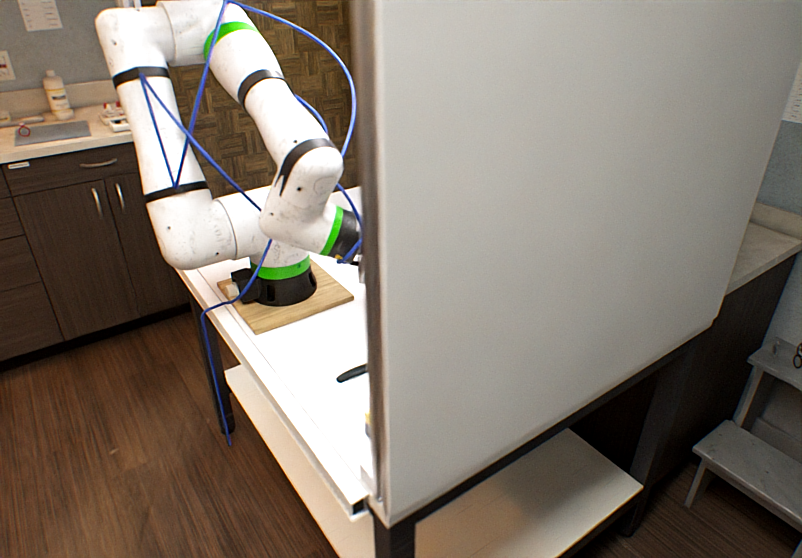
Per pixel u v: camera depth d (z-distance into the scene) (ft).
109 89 8.100
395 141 1.752
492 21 1.780
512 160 2.102
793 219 5.061
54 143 6.440
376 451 2.513
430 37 1.670
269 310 4.045
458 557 4.313
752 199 3.590
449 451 2.679
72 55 7.720
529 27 1.881
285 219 3.316
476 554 4.336
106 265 7.340
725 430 5.416
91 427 6.509
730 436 5.348
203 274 4.591
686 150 2.834
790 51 3.069
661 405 4.493
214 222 3.598
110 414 6.697
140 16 3.407
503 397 2.766
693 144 2.851
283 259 3.948
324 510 4.676
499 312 2.451
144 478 5.881
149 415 6.689
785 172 5.067
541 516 4.633
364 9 1.617
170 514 5.504
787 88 3.235
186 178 3.512
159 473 5.941
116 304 7.632
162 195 3.459
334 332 3.899
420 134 1.798
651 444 4.694
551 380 2.984
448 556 4.321
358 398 3.323
